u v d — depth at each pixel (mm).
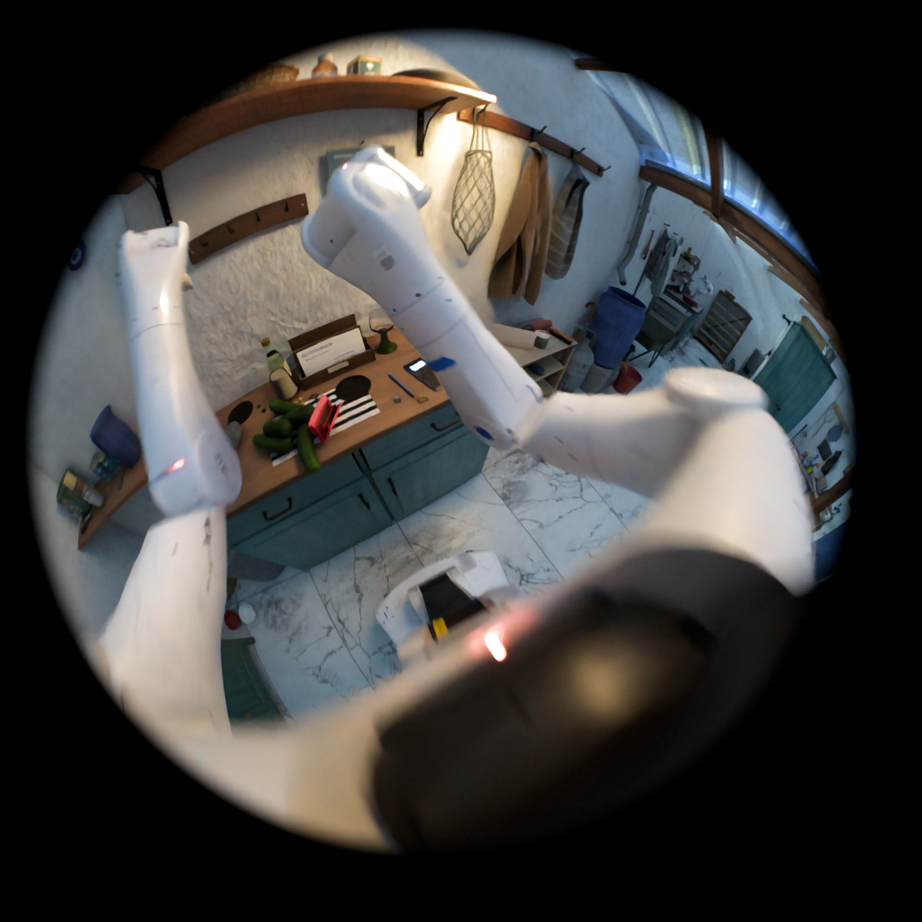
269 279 515
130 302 85
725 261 1826
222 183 206
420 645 253
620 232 1046
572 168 528
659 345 1710
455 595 544
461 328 230
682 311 1999
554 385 1540
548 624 84
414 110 260
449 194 572
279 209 362
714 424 93
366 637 985
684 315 1942
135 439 402
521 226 689
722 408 86
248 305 529
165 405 138
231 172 197
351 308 762
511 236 738
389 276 185
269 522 640
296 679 785
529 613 115
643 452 155
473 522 1357
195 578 105
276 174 281
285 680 766
